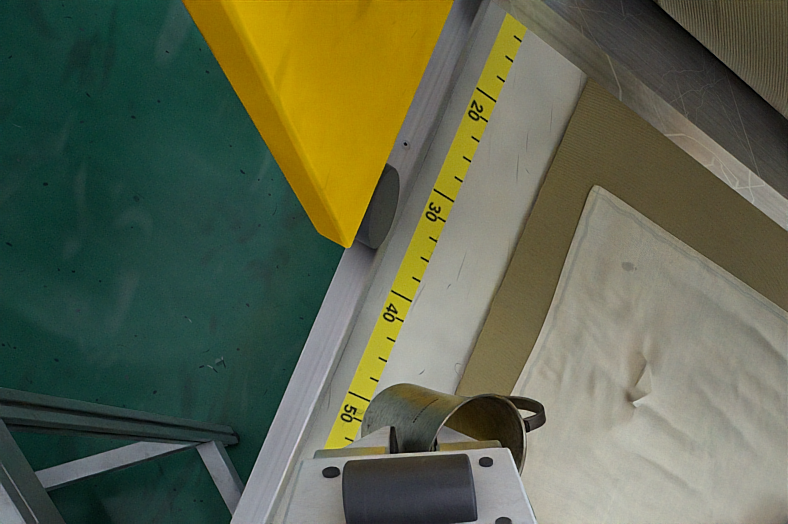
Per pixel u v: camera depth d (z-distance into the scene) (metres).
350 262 0.372
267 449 0.372
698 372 0.491
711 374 0.496
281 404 0.371
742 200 0.480
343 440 0.403
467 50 0.385
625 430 0.471
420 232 0.399
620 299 0.456
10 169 0.918
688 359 0.485
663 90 0.166
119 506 1.041
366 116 0.266
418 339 0.410
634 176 0.444
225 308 1.050
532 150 0.417
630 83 0.161
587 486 0.471
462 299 0.416
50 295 0.960
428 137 0.380
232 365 1.068
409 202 0.394
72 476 0.901
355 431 0.405
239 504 0.372
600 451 0.470
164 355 1.029
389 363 0.406
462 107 0.396
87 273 0.972
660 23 0.202
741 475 0.523
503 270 0.423
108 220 0.971
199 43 0.976
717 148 0.172
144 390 1.026
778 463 0.536
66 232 0.954
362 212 0.315
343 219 0.291
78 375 0.990
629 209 0.446
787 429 0.533
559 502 0.464
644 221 0.452
